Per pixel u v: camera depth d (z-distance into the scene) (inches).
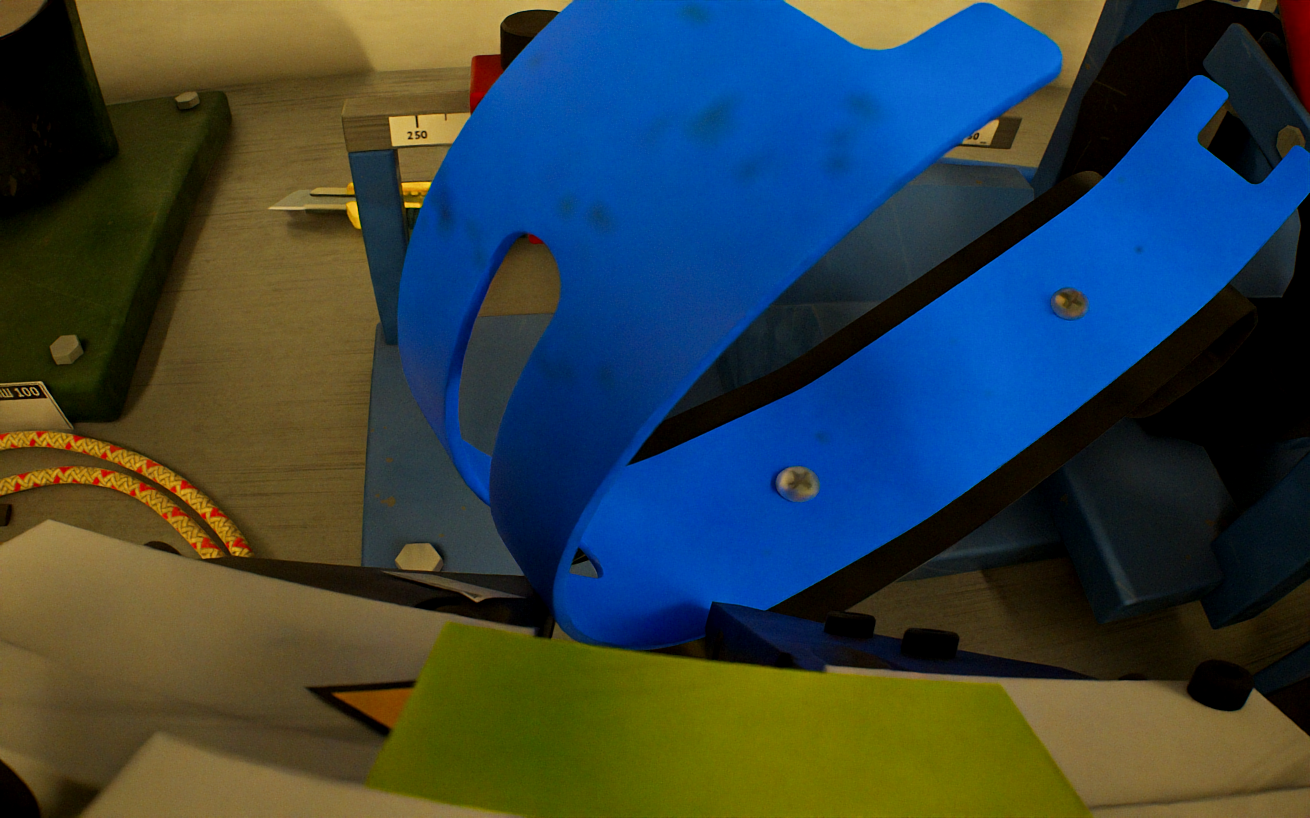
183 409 13.26
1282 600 11.71
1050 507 11.92
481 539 11.21
